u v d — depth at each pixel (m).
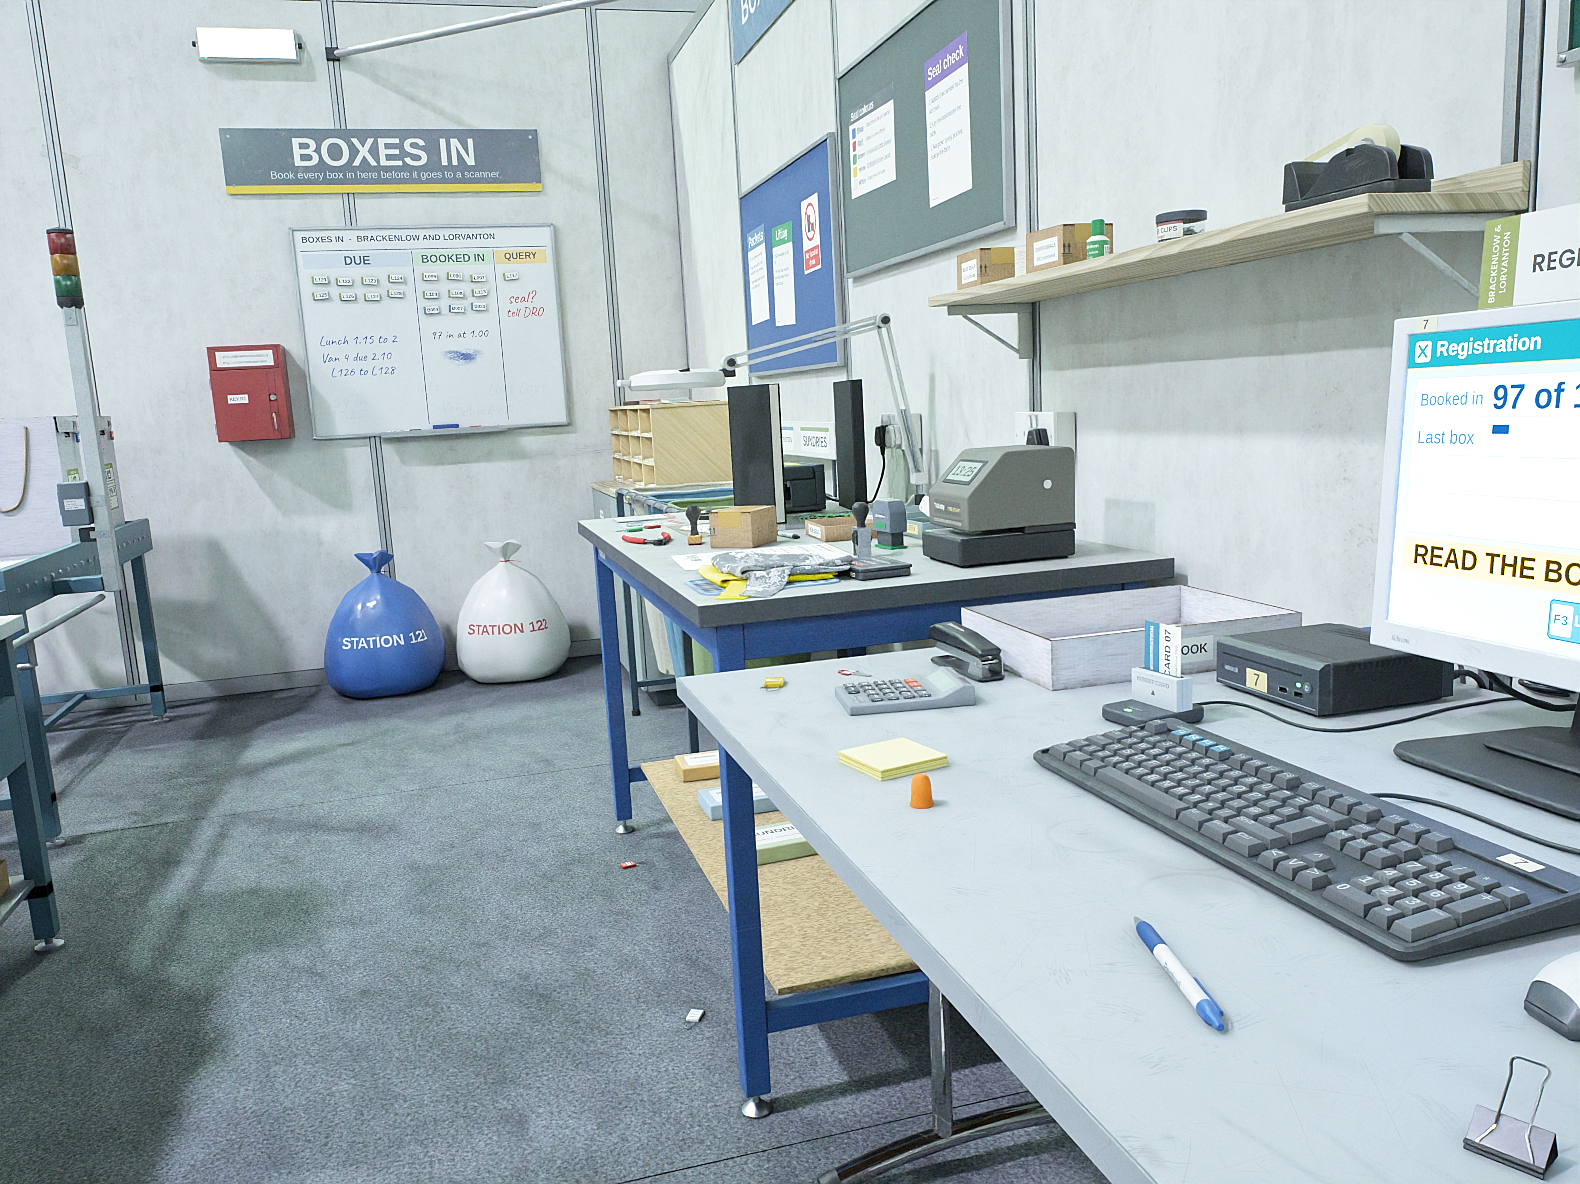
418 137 4.757
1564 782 0.973
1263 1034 0.653
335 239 4.726
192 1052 2.102
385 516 4.946
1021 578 1.771
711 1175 1.689
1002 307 2.210
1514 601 1.024
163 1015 2.241
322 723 4.342
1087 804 1.020
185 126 4.545
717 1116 1.828
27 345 4.509
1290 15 1.523
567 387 5.073
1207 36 1.682
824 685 1.488
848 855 0.937
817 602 1.689
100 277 4.542
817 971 1.889
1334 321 1.502
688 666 3.170
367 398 4.844
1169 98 1.778
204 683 4.851
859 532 1.991
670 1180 1.683
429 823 3.213
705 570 1.862
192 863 3.016
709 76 4.355
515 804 3.329
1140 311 1.903
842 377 3.291
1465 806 0.967
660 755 3.714
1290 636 1.351
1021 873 0.885
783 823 2.452
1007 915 0.816
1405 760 1.076
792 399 3.761
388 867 2.915
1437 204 1.189
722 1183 1.671
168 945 2.544
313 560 4.898
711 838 2.488
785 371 3.725
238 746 4.094
